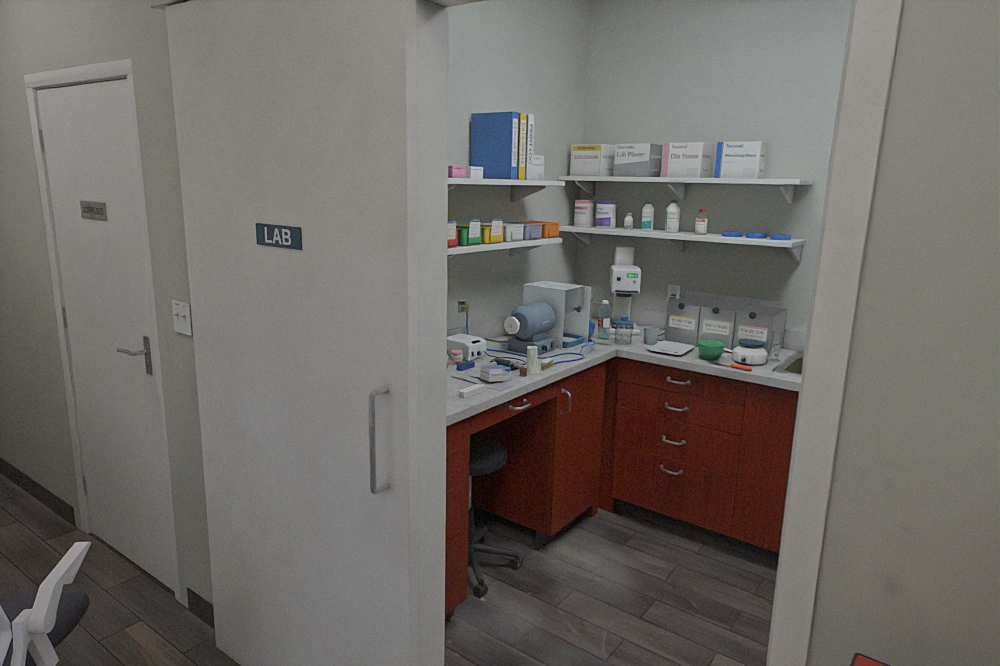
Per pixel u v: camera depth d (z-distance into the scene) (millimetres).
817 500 1118
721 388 3004
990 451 973
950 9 920
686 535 3295
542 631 2566
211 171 1960
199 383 2205
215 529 2298
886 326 1026
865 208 1007
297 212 1751
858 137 998
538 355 3106
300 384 1867
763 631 2606
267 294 1892
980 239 940
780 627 1193
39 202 2889
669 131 3548
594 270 3954
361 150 1569
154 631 2524
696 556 3112
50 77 2624
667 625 2622
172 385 2445
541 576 2920
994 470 974
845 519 1107
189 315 2279
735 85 3313
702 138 3450
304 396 1865
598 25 3694
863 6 969
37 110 2775
